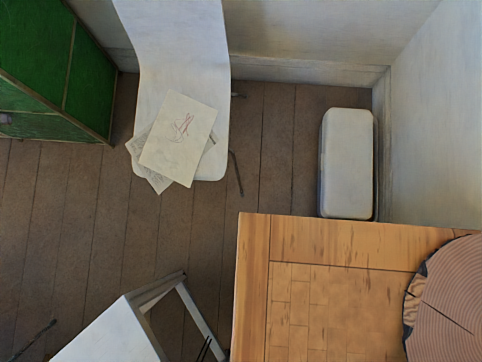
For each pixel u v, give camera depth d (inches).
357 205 55.60
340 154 56.86
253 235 32.13
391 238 31.86
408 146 51.12
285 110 66.49
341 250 31.80
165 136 47.75
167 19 41.38
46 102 44.47
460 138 38.06
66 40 48.43
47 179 65.36
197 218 63.80
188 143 47.52
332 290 31.48
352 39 53.17
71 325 61.44
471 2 37.36
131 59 63.03
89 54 55.06
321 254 31.80
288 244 31.96
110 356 33.10
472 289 28.76
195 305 56.37
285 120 66.20
